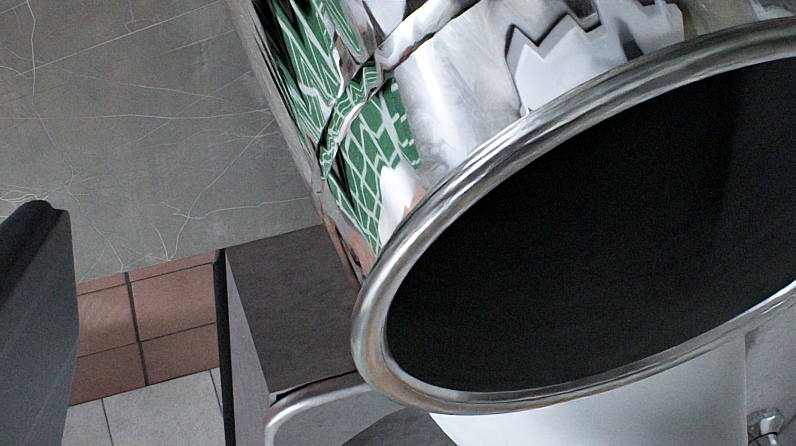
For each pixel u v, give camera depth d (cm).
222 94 30.6
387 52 14.9
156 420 234.9
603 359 19.9
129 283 207.5
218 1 27.9
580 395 19.8
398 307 18.7
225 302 62.9
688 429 27.0
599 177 21.7
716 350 28.4
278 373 53.2
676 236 20.7
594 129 22.1
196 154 32.3
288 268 55.9
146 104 30.0
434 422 91.9
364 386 53.1
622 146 21.8
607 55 13.5
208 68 29.7
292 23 16.3
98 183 31.9
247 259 56.0
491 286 20.4
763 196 19.9
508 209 21.5
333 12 15.6
